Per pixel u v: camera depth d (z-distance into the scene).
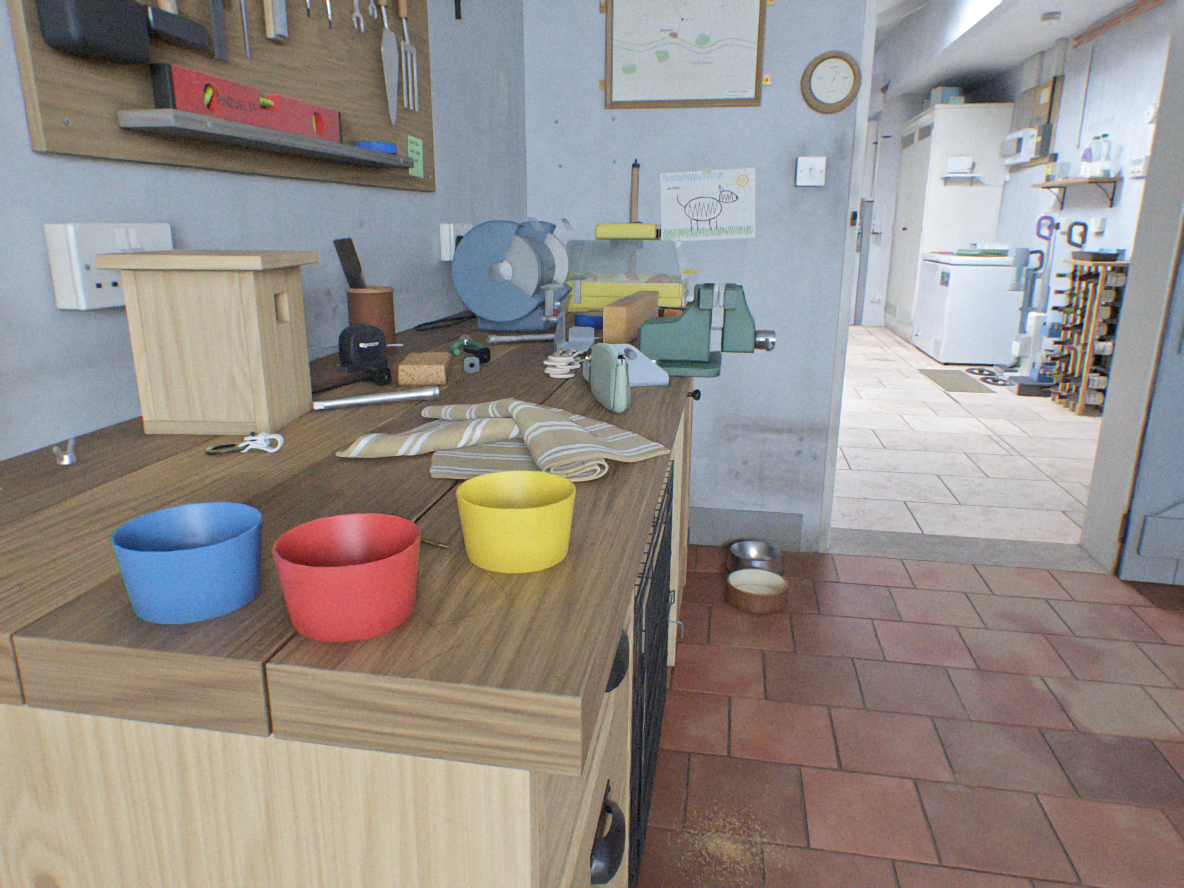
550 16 2.429
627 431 0.827
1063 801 1.548
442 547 0.538
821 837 1.455
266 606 0.457
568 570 0.507
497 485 0.558
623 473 0.704
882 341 7.620
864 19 2.281
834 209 2.426
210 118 0.892
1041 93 6.094
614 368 0.887
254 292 0.782
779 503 2.701
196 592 0.433
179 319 0.792
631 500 0.635
